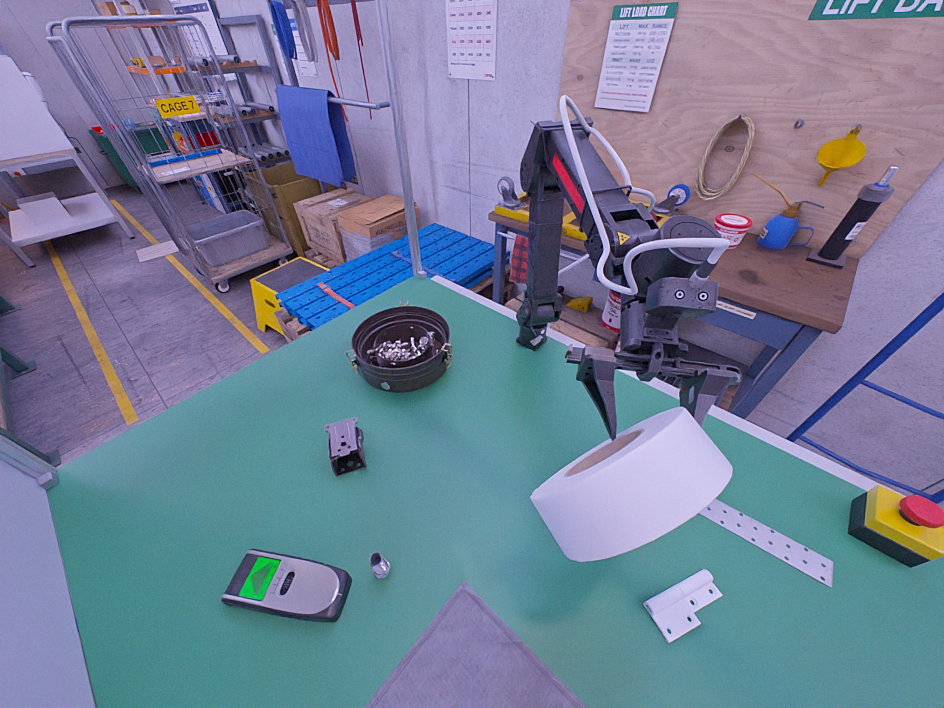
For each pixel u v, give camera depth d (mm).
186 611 468
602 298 1838
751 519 529
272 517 555
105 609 473
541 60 1446
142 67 3539
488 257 1945
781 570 482
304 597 452
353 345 747
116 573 504
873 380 1260
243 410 713
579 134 520
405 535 530
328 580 465
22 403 1928
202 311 2512
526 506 556
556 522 279
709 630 438
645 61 1202
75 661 422
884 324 1165
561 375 757
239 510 565
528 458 616
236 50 2992
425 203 2384
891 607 449
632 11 1158
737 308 1035
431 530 534
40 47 3761
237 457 635
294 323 1724
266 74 2873
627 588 472
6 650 361
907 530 464
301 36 1946
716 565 489
